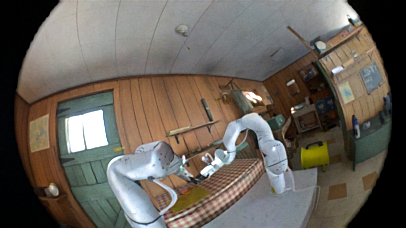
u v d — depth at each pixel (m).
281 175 0.420
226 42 1.022
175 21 0.585
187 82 1.409
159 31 0.631
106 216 0.320
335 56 0.421
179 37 0.778
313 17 0.419
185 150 1.039
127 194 0.144
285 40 1.087
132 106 0.928
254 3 0.468
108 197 0.455
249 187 0.690
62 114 0.435
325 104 1.503
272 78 2.737
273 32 0.904
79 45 0.294
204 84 1.561
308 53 1.570
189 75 1.466
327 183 0.416
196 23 0.668
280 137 1.332
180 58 1.086
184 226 0.349
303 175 0.421
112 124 0.775
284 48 1.331
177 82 1.325
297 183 0.392
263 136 0.484
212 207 0.489
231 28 0.806
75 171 0.373
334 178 0.378
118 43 0.543
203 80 1.587
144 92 1.047
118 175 0.176
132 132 0.843
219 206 0.511
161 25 0.578
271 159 0.395
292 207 0.240
